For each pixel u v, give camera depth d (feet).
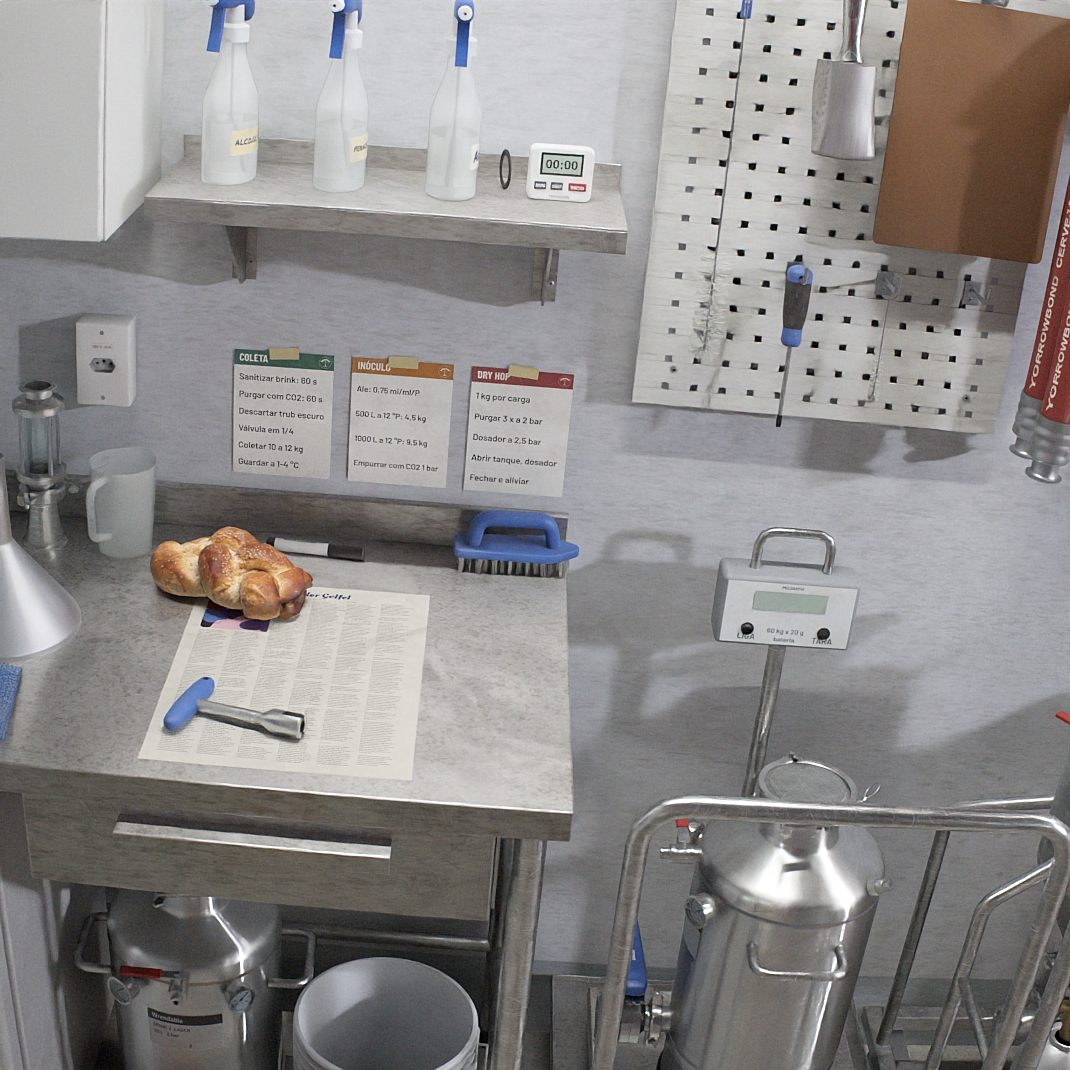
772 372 6.685
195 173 6.088
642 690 7.509
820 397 6.737
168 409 6.874
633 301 6.657
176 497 6.992
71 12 5.148
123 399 6.694
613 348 6.751
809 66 6.099
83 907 7.381
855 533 7.139
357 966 7.371
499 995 5.897
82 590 6.425
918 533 7.139
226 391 6.837
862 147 5.944
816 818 5.139
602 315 6.685
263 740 5.561
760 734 7.189
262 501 7.000
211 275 6.601
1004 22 5.878
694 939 6.623
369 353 6.761
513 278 6.613
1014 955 8.287
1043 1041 5.673
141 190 6.064
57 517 6.734
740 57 5.962
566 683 6.112
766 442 6.942
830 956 6.368
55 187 5.430
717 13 6.011
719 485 7.035
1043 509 7.083
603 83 6.241
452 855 5.468
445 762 5.547
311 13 6.108
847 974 6.516
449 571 6.881
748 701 7.538
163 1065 6.937
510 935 5.732
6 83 5.255
